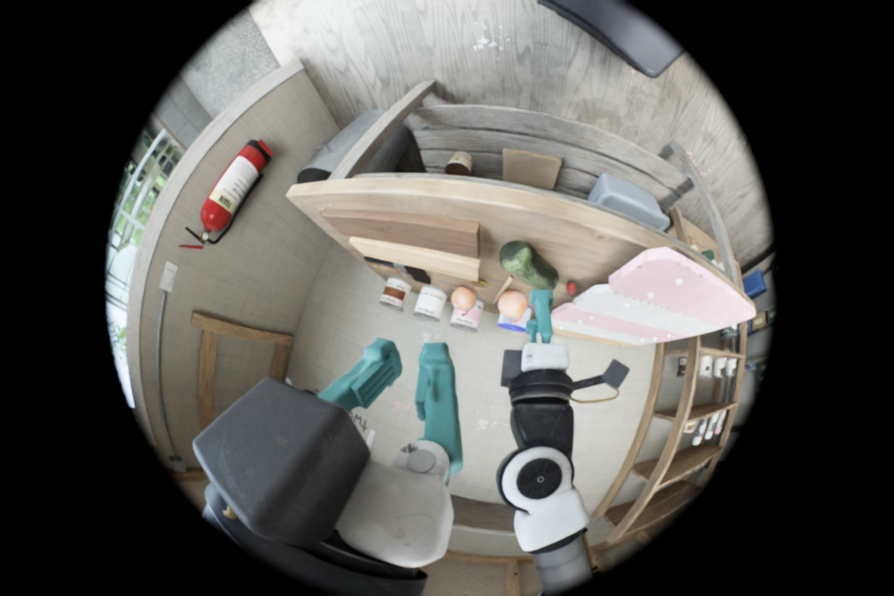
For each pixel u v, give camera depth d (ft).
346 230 1.357
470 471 2.128
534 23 0.742
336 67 1.701
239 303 2.136
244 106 1.113
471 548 1.326
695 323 0.671
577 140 1.600
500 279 1.559
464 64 1.618
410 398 2.698
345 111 2.659
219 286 1.746
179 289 1.047
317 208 1.256
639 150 1.214
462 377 2.694
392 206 1.017
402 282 2.581
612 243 0.690
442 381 0.291
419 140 2.386
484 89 1.936
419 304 2.434
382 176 1.299
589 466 1.709
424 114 1.951
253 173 1.580
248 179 1.541
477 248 1.068
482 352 2.771
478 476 2.072
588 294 1.043
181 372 0.917
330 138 3.013
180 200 0.830
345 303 3.435
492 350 2.755
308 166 2.064
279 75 1.272
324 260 3.888
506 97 1.958
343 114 2.730
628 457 1.465
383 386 0.326
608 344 2.254
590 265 0.921
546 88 1.593
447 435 0.192
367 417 2.670
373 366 0.325
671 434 0.888
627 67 0.648
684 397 1.005
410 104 1.705
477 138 2.127
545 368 0.533
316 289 3.674
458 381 2.683
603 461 1.663
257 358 2.504
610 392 2.120
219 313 1.765
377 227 1.174
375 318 3.234
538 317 0.680
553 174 2.171
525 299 1.586
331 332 3.288
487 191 0.805
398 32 1.188
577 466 1.778
